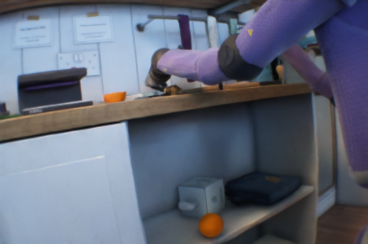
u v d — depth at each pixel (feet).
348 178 5.854
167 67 2.279
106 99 2.705
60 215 1.742
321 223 5.401
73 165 1.807
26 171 1.625
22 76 2.005
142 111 2.093
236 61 1.621
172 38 3.687
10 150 1.569
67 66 2.921
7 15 2.489
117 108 1.987
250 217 3.028
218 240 2.635
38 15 2.721
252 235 4.481
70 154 1.801
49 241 1.682
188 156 3.769
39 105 2.319
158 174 3.525
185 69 2.079
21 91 2.218
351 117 1.316
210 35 3.438
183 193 3.310
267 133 4.206
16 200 1.571
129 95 3.082
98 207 1.896
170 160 3.620
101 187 1.912
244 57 1.582
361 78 1.226
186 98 2.303
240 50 1.580
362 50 1.188
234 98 2.589
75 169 1.814
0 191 1.506
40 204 1.667
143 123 3.417
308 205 3.687
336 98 1.411
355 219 5.013
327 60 1.399
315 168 3.542
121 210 1.995
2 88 2.534
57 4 2.783
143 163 3.415
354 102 1.284
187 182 3.427
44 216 1.677
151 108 2.133
